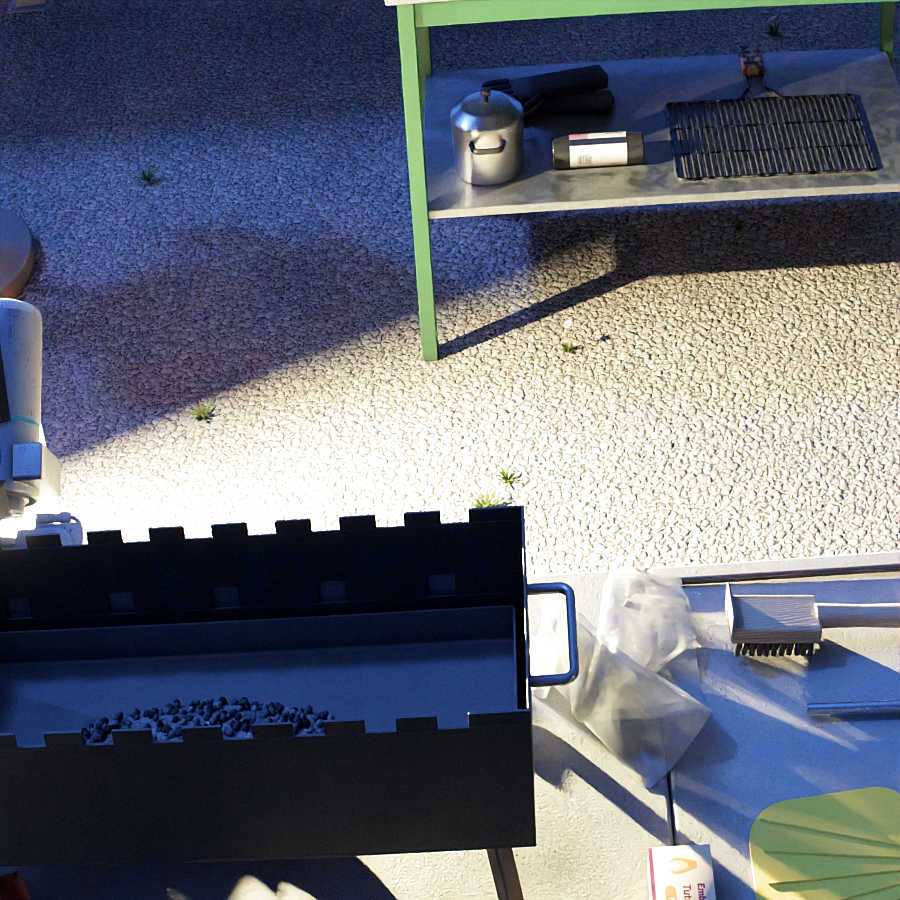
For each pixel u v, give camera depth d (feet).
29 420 7.049
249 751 5.929
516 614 6.784
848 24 17.047
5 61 17.789
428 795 6.011
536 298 14.107
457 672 6.700
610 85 14.249
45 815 6.078
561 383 13.312
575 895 6.416
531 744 5.906
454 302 14.147
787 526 12.020
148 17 18.199
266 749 5.924
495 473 12.634
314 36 17.575
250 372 13.688
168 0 18.445
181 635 6.811
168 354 13.936
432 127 13.964
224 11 18.142
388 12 17.827
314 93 16.739
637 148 13.237
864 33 16.900
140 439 13.200
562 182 13.254
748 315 13.754
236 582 6.724
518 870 6.518
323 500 12.560
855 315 13.662
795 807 6.606
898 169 13.096
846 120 13.634
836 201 14.818
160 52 17.608
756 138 13.527
